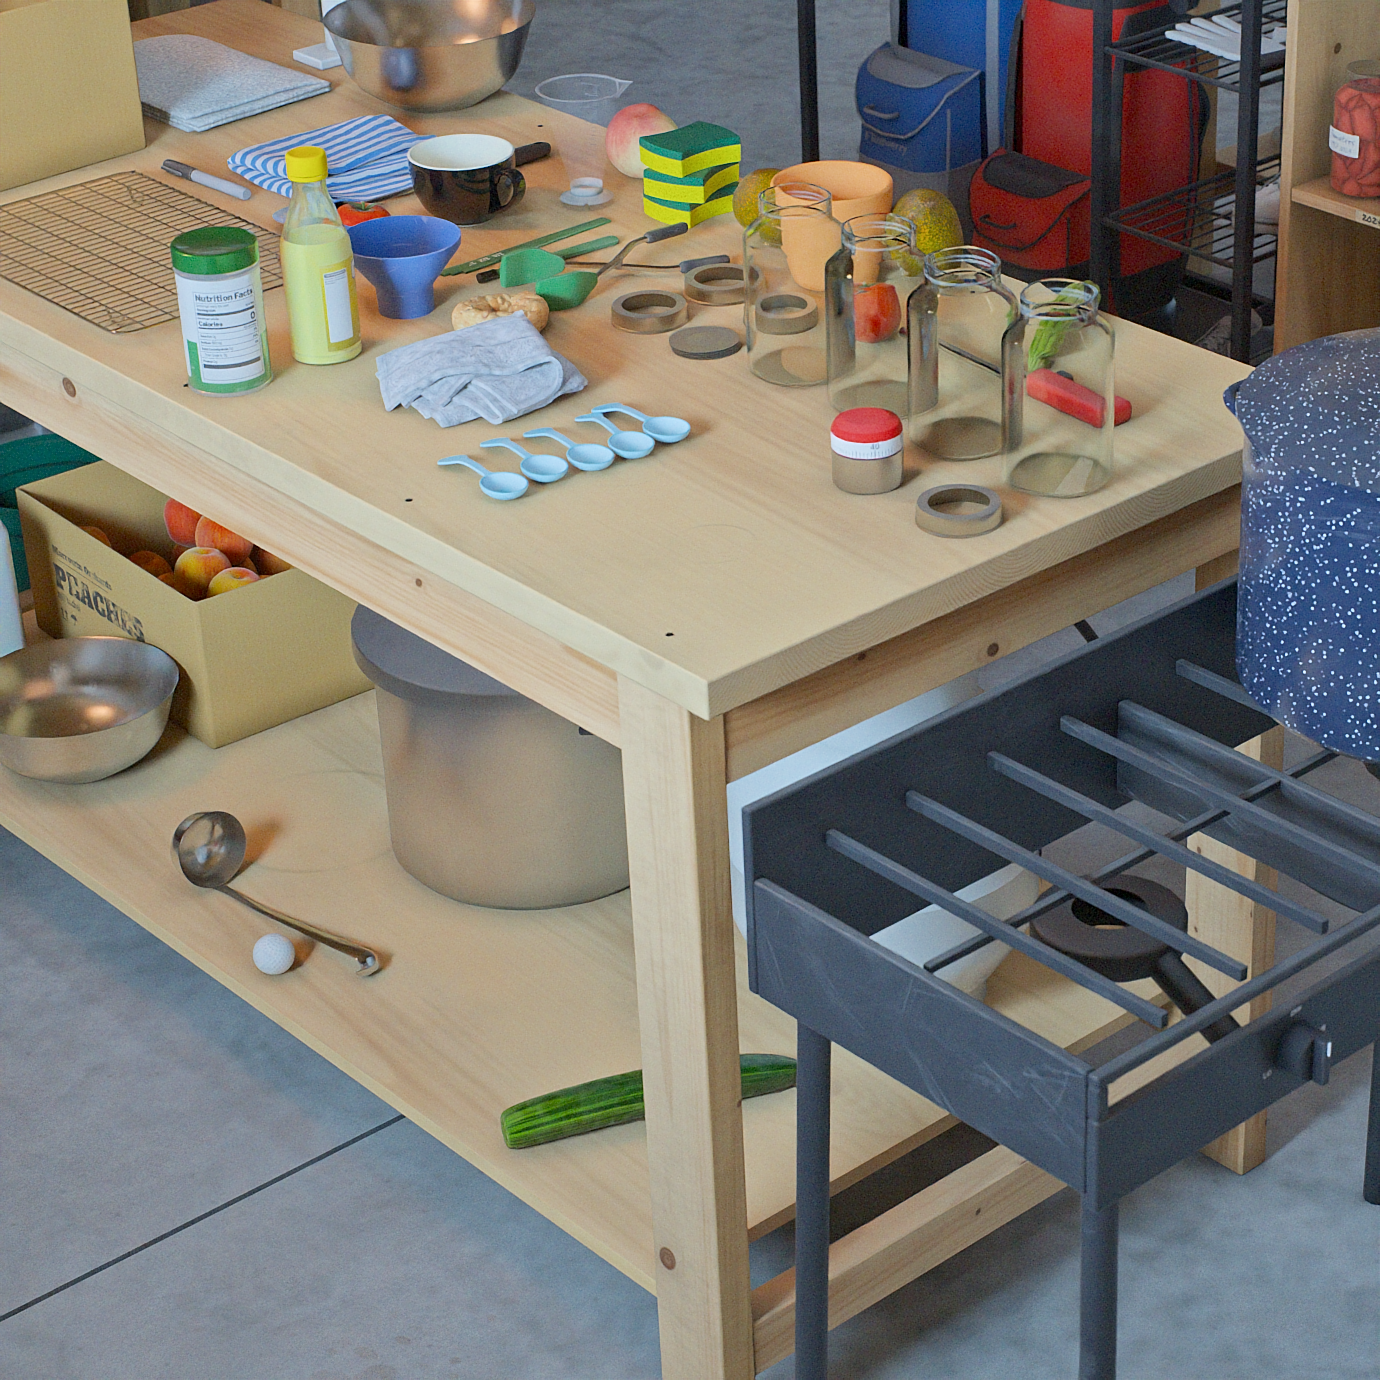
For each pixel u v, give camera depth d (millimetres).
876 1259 3002
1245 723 2917
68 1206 3363
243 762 3760
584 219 3431
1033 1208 3343
